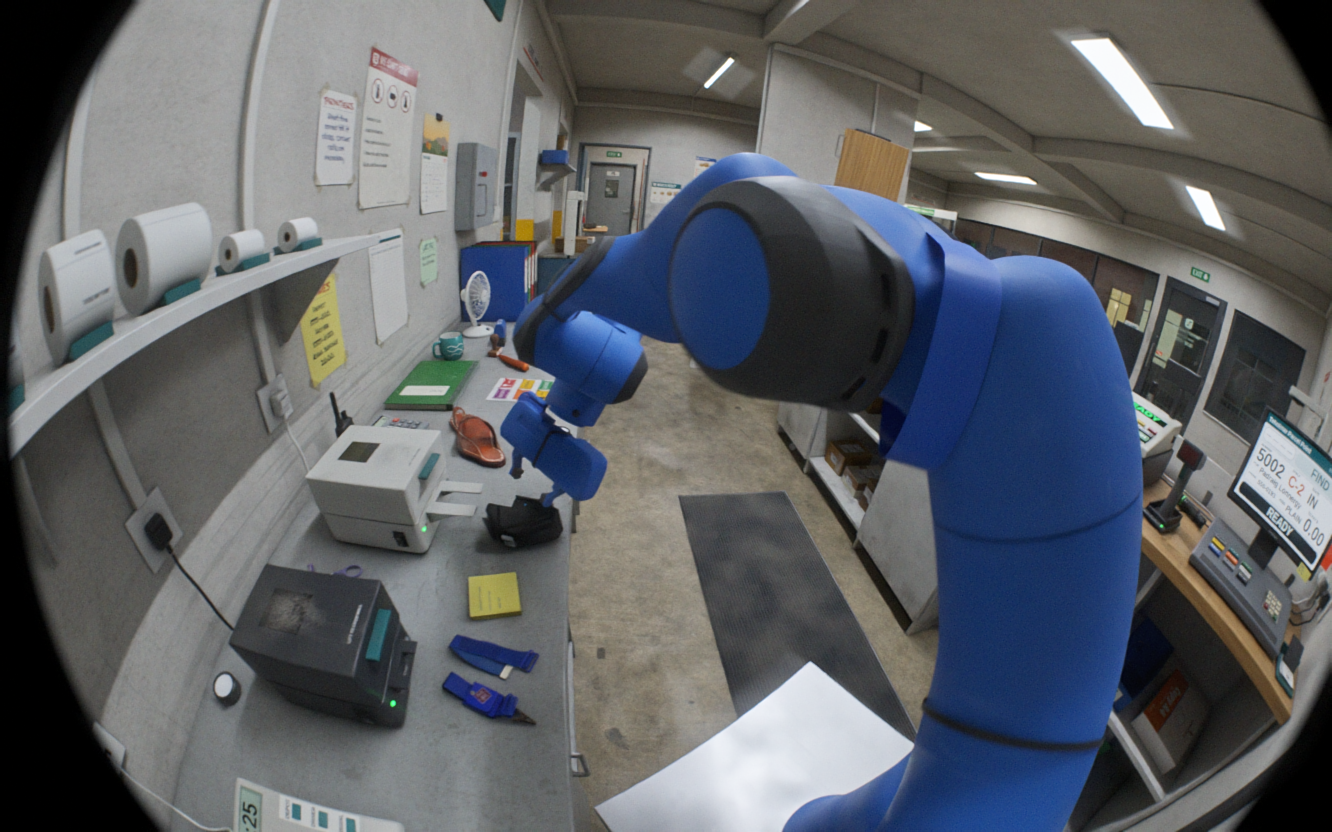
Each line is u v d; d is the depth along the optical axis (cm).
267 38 23.4
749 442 252.2
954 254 13.6
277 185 42.6
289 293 49.5
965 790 10.6
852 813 22.6
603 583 146.8
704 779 37.9
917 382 15.7
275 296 48.6
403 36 65.3
